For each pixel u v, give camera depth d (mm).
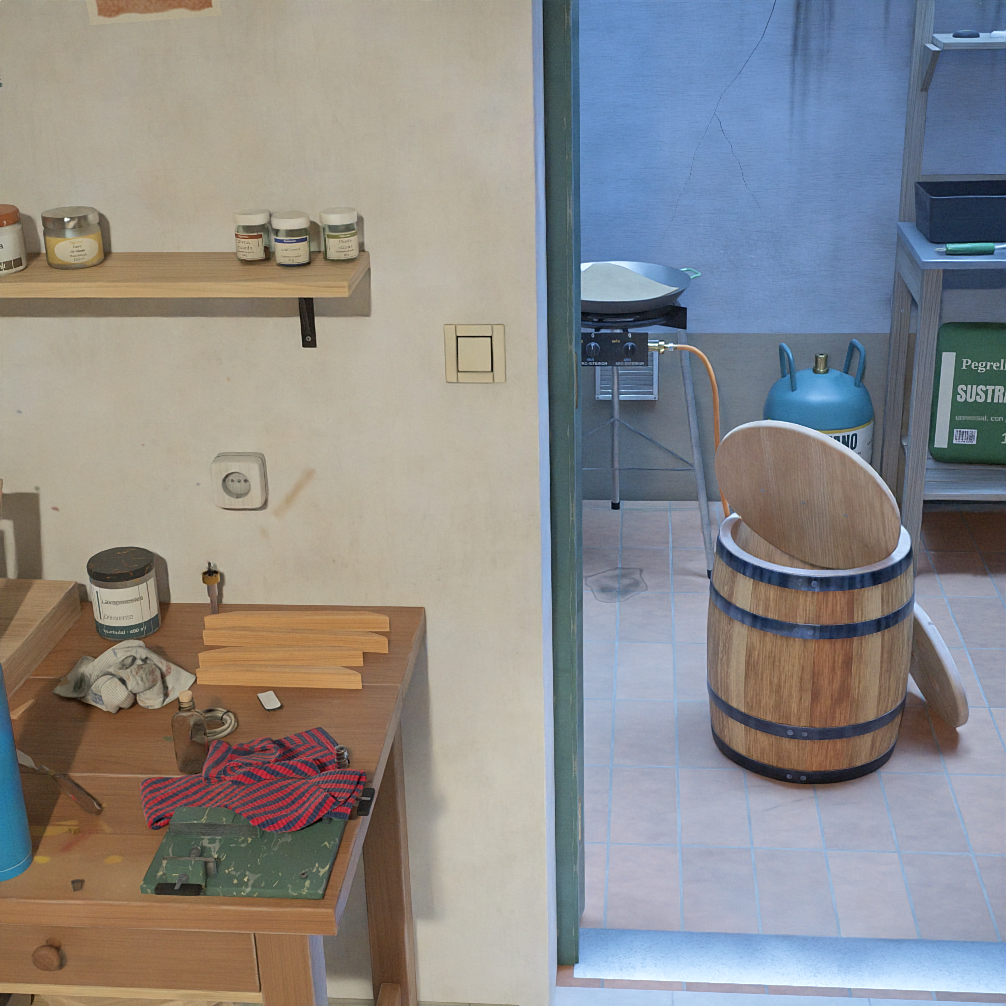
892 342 4263
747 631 3120
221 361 2112
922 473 3977
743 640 3134
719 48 4099
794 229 4269
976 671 3624
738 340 4405
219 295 1907
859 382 4172
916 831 3045
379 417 2124
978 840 3013
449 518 2175
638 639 3813
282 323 2083
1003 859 2955
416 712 2303
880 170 4187
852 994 2619
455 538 2186
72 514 2223
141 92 1978
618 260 4345
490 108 1948
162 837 1716
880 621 3069
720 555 3176
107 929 1682
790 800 3155
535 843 2377
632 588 4077
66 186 2034
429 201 2001
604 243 4330
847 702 3111
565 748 2533
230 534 2214
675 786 3213
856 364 4403
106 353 2122
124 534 2228
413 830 2387
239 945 1675
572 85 2148
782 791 3186
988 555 4209
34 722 1953
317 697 1994
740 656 3151
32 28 1958
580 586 2558
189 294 1910
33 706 1991
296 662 2068
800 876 2922
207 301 2080
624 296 3951
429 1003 2510
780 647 3083
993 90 4081
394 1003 2350
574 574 2408
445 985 2499
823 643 3057
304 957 1667
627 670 3671
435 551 2197
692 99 4156
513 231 2007
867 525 3057
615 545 4331
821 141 4170
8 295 1931
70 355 2127
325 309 2070
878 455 4504
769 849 3003
